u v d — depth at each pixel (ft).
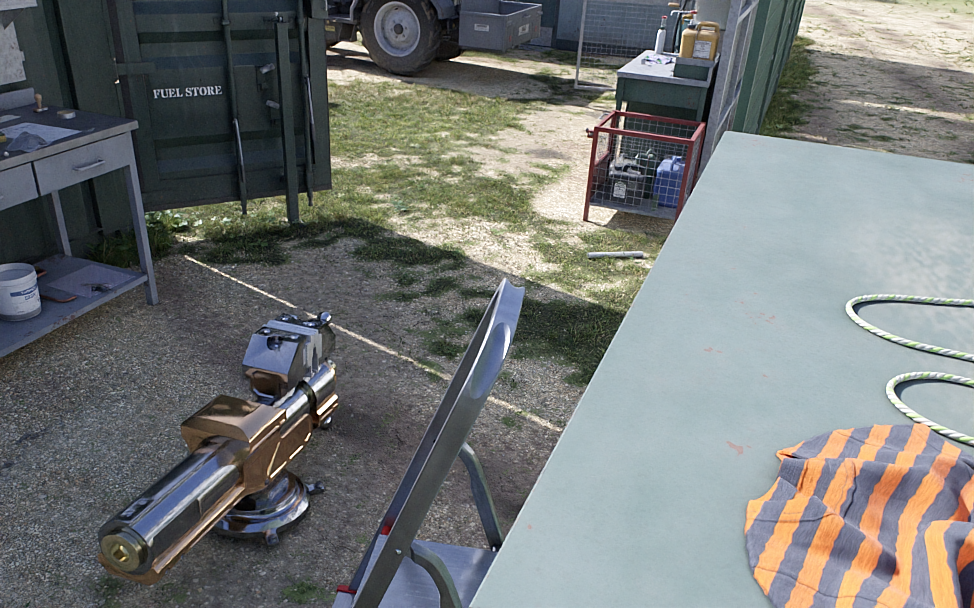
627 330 2.975
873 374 2.781
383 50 29.600
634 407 2.527
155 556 6.886
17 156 10.073
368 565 5.611
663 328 3.003
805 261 3.640
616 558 1.947
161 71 14.461
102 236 14.674
